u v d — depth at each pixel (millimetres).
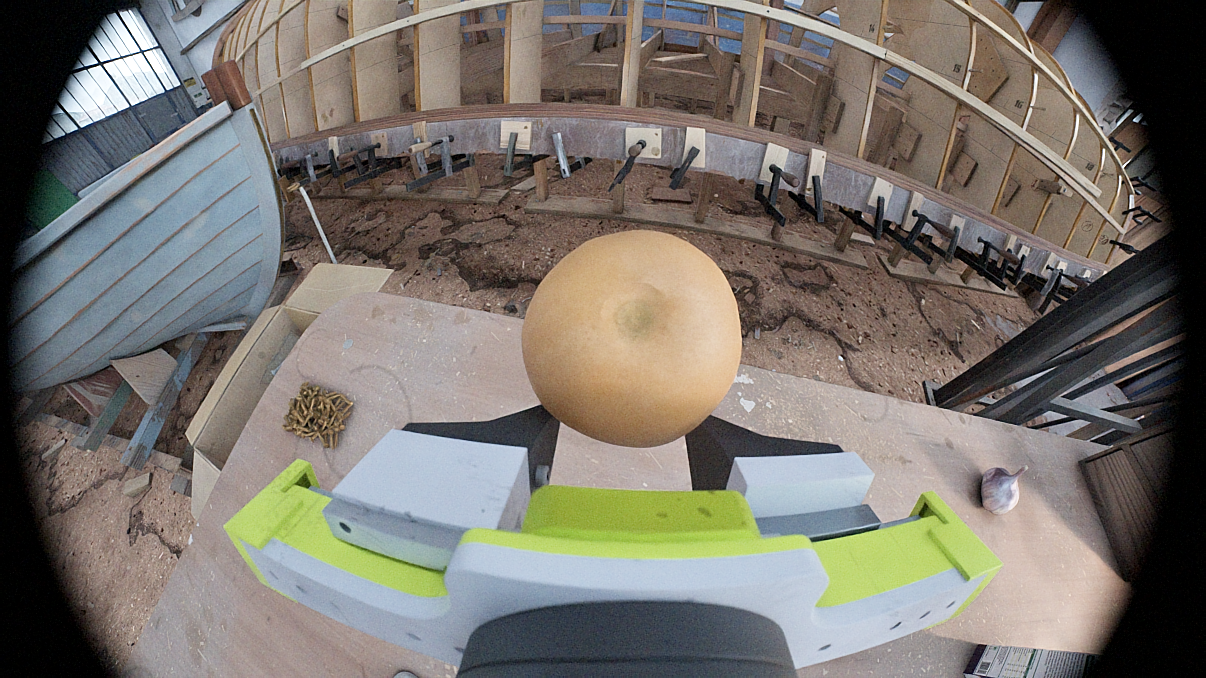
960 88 604
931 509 64
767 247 1694
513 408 325
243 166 491
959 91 611
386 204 2003
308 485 76
